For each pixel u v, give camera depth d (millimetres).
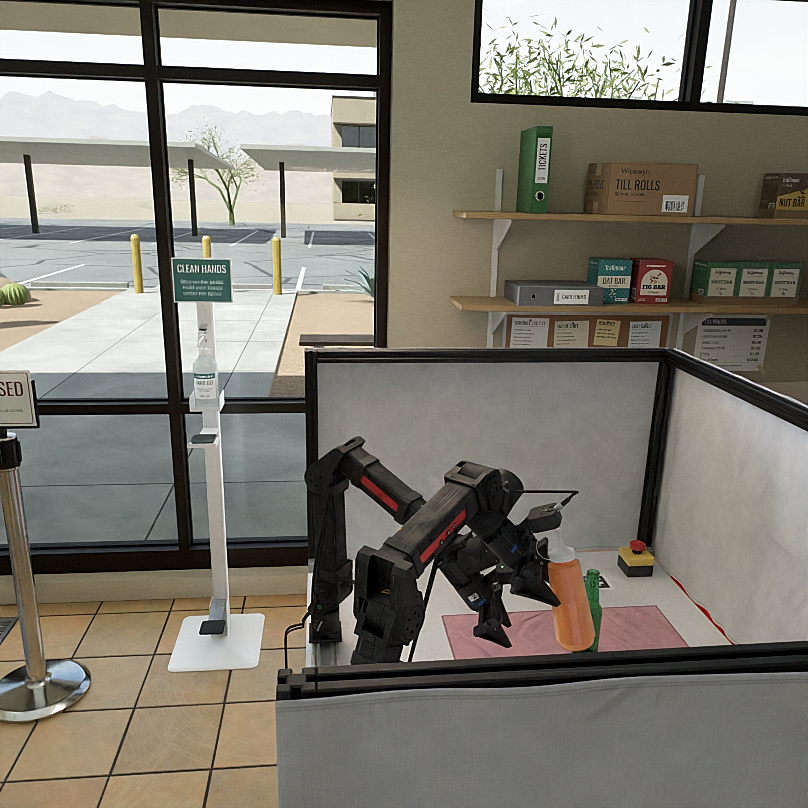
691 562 1774
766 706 586
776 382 3237
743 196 2996
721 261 2871
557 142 2852
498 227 2886
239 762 2313
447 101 2764
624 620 1672
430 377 1809
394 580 960
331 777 557
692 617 1692
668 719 583
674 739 589
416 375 1803
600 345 3101
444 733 561
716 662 589
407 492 1380
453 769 572
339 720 544
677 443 1833
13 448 2338
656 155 2909
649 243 3008
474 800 581
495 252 2934
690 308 2825
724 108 2959
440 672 575
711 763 599
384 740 557
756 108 2973
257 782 2237
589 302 2772
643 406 1898
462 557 1323
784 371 3243
